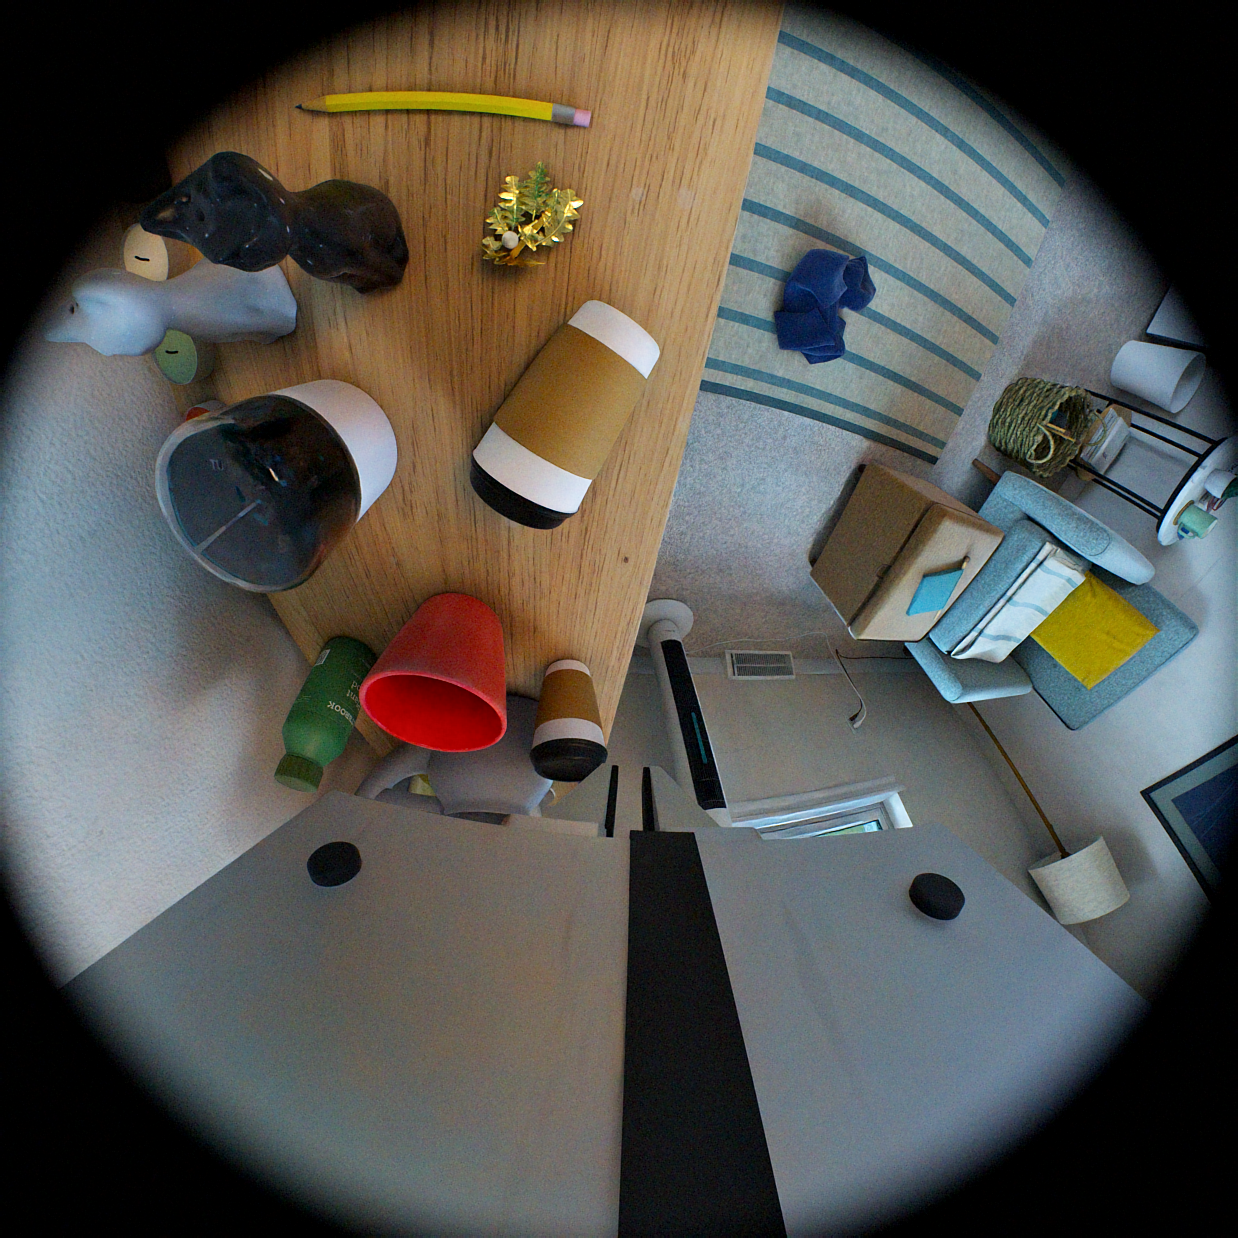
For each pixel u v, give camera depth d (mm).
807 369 784
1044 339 616
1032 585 791
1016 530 799
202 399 137
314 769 223
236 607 230
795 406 859
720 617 1458
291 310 118
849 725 1458
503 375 169
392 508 217
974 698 1050
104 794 107
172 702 166
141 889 115
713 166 100
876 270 582
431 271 125
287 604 261
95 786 103
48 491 76
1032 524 761
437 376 164
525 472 153
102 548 112
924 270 560
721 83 71
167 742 159
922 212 458
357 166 83
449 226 112
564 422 142
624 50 61
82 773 96
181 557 171
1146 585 656
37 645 78
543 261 130
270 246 57
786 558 1260
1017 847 1024
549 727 280
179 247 76
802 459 982
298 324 127
